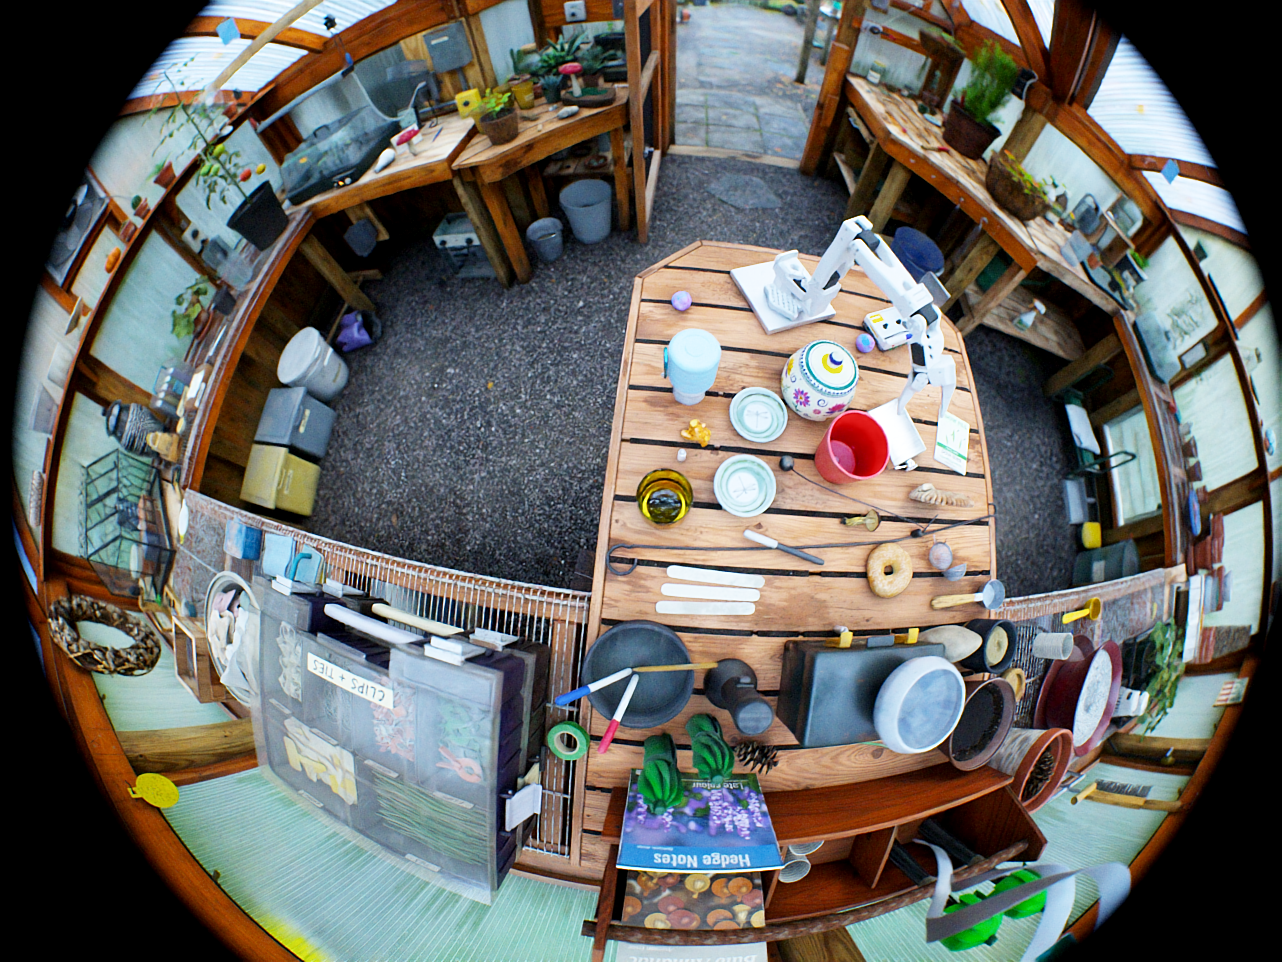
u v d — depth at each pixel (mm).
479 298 1721
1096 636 487
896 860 332
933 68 992
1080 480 1355
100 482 379
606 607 571
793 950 219
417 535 1416
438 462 1499
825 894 323
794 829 358
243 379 1248
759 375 672
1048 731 341
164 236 476
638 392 666
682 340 545
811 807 412
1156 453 688
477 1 601
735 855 311
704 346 541
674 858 309
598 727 519
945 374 455
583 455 1491
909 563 549
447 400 1572
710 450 636
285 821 287
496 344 1646
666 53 1309
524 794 357
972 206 992
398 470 1492
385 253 1897
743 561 586
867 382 666
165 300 624
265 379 1406
